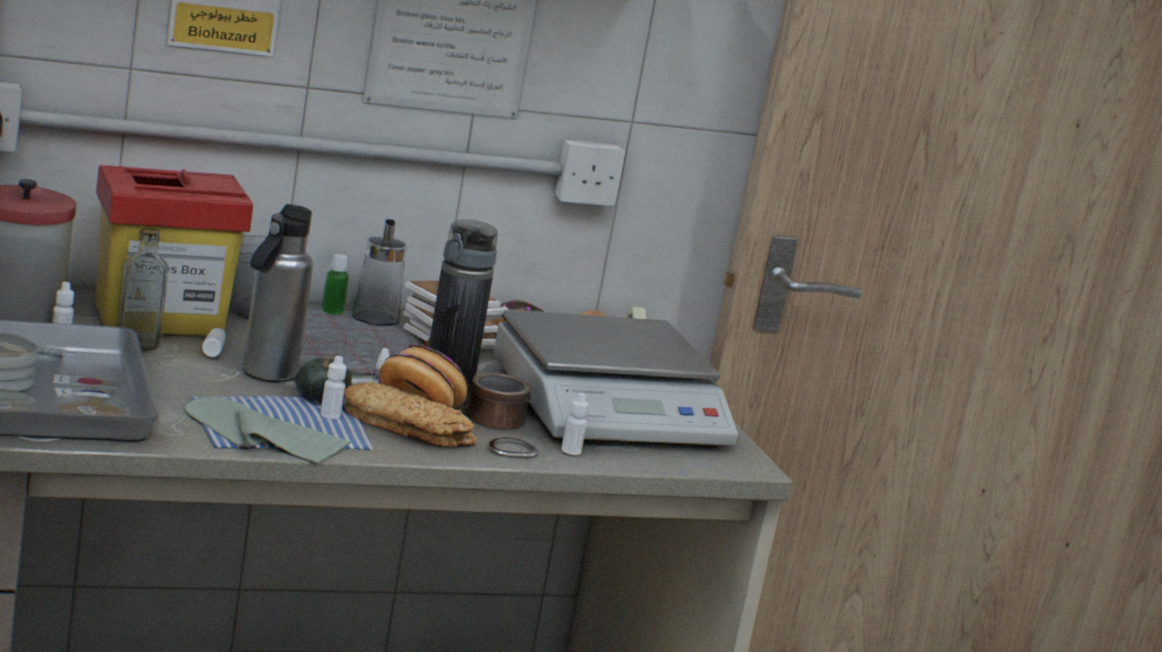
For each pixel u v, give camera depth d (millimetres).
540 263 2997
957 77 2938
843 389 3068
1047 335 3140
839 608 3208
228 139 2766
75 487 2318
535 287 3008
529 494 2503
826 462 3105
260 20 2740
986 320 3098
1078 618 3355
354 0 2773
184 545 2981
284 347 2547
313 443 2374
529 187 2949
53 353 2488
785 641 3200
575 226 2993
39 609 2947
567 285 3023
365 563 3084
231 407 2439
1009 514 3239
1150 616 3398
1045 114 3001
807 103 2883
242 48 2746
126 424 2282
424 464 2385
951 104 2950
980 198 3020
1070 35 2967
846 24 2858
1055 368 3166
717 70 2975
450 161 2876
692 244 3063
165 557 2979
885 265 3013
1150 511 3320
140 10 2690
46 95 2691
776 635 3191
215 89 2758
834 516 3144
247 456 2314
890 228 2993
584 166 2927
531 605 3200
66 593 2951
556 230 2986
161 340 2637
